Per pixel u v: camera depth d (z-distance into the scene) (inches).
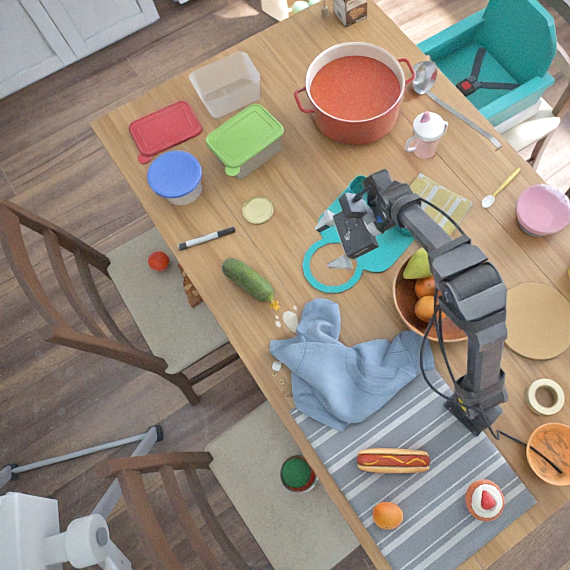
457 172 52.96
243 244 50.58
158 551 36.97
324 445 44.24
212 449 55.13
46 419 74.50
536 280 49.08
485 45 67.23
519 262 49.69
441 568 41.15
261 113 51.75
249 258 50.09
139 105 56.03
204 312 59.72
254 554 68.57
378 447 44.23
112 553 49.31
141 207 85.46
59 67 90.74
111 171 87.74
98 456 72.78
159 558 36.42
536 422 44.85
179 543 69.08
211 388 75.71
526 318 47.44
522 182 52.52
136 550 68.86
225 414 74.49
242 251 50.34
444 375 46.24
